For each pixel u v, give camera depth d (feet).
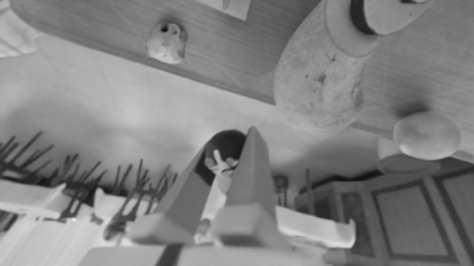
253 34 0.647
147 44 0.633
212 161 0.424
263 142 0.457
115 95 5.643
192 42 0.705
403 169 5.229
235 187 0.320
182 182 0.426
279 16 0.593
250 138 0.413
